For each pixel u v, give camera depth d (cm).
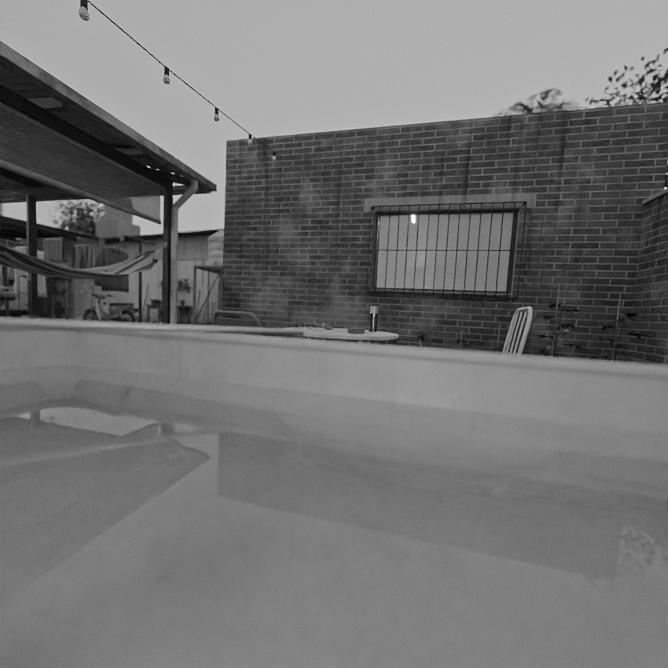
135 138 303.4
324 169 414.3
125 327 101.9
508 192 364.2
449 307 387.2
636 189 334.8
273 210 434.8
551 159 351.9
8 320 88.1
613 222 341.5
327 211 416.7
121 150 343.9
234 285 456.0
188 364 119.0
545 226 357.2
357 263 411.2
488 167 367.6
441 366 96.7
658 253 309.5
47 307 1020.6
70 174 293.1
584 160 344.4
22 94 266.9
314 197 419.8
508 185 363.7
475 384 94.9
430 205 385.4
